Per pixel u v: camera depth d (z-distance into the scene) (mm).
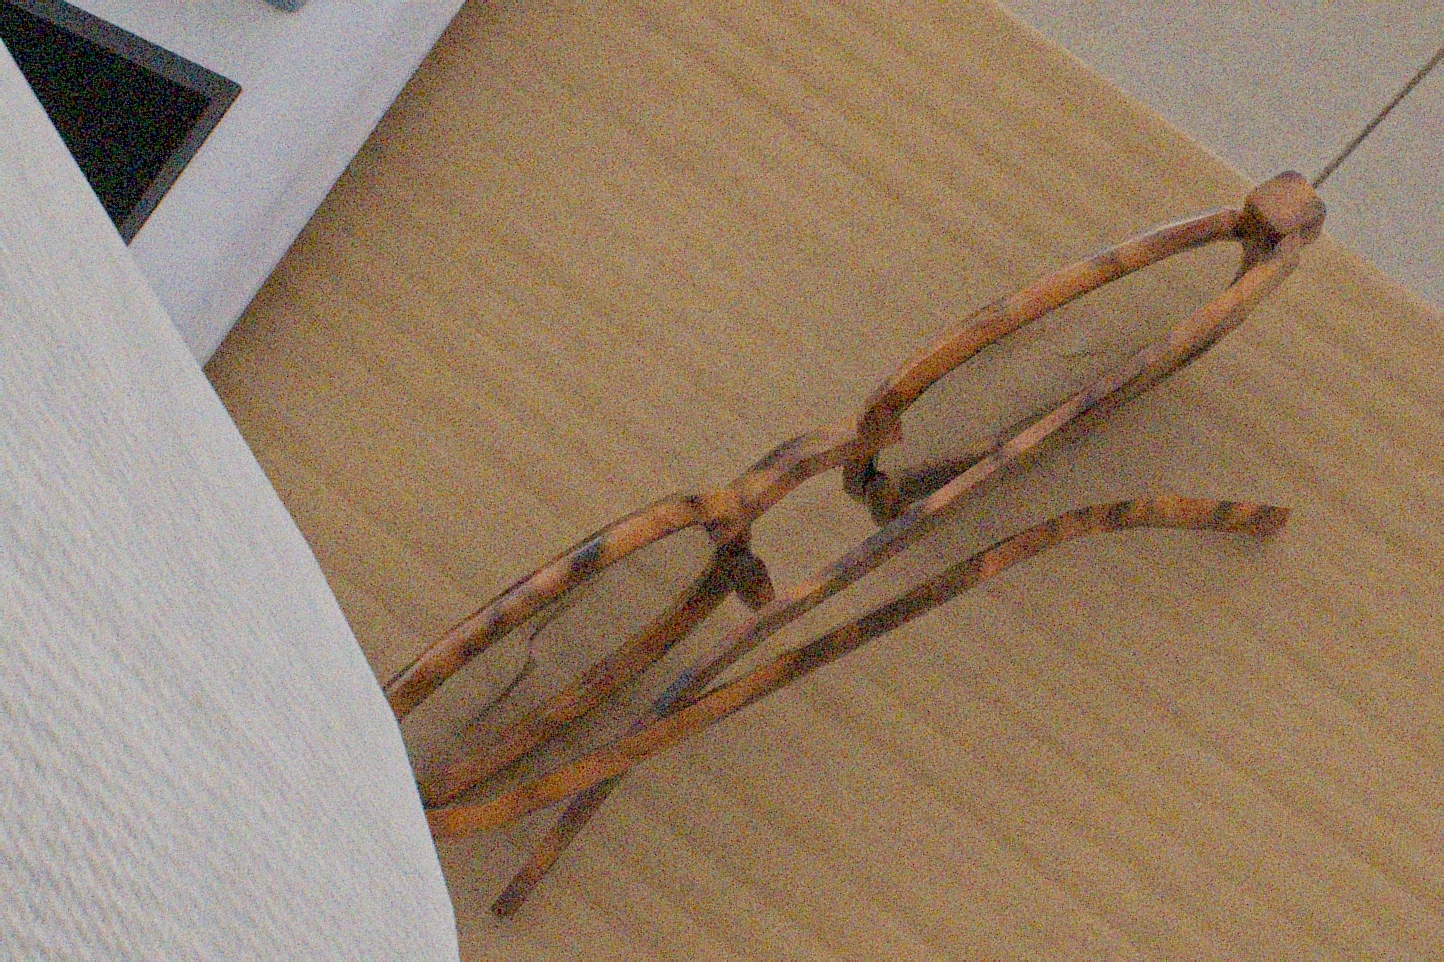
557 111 560
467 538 530
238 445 284
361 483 534
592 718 518
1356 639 521
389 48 540
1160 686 519
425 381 541
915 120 558
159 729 227
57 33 527
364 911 269
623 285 547
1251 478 532
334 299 547
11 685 203
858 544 529
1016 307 496
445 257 549
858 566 489
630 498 532
